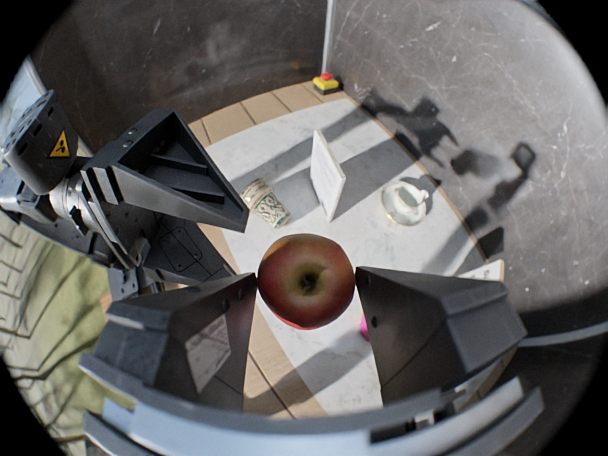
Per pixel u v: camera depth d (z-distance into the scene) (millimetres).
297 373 375
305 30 513
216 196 94
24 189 59
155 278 153
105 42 185
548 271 254
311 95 708
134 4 146
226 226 93
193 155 110
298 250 112
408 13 276
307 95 707
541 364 194
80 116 301
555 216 212
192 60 436
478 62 231
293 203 521
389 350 69
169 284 434
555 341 193
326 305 107
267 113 657
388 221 510
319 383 366
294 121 640
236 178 547
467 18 163
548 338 230
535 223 279
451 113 393
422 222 513
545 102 133
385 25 363
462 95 330
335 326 415
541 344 250
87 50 156
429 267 466
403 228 504
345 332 410
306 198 528
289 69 655
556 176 183
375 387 359
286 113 658
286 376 371
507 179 326
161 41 315
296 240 119
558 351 157
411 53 373
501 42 140
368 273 101
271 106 674
